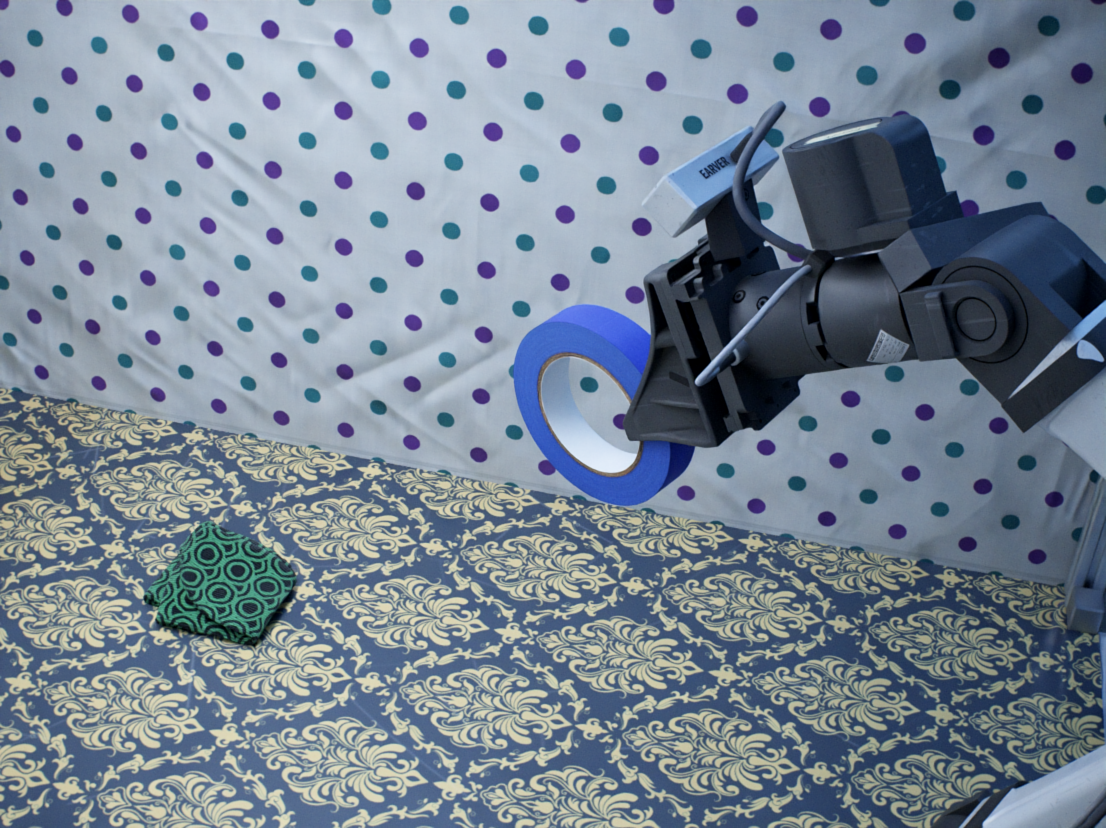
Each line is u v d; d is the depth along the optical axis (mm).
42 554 1317
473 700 1217
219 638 1251
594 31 1195
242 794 1117
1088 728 1230
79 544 1333
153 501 1390
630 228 1280
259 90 1282
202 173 1337
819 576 1370
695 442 872
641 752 1183
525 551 1371
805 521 1399
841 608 1336
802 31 1159
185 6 1253
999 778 1180
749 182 835
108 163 1351
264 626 1251
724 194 815
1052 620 1339
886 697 1248
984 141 1174
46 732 1149
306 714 1190
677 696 1236
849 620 1324
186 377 1460
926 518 1370
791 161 778
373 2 1219
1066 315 710
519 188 1281
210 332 1426
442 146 1275
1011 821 858
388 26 1228
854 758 1190
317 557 1344
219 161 1327
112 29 1278
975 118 1166
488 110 1249
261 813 1104
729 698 1237
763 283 833
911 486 1355
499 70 1229
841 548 1404
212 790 1118
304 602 1295
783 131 1206
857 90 1175
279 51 1259
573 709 1216
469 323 1362
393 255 1341
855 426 1335
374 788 1133
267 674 1222
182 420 1489
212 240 1372
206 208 1355
